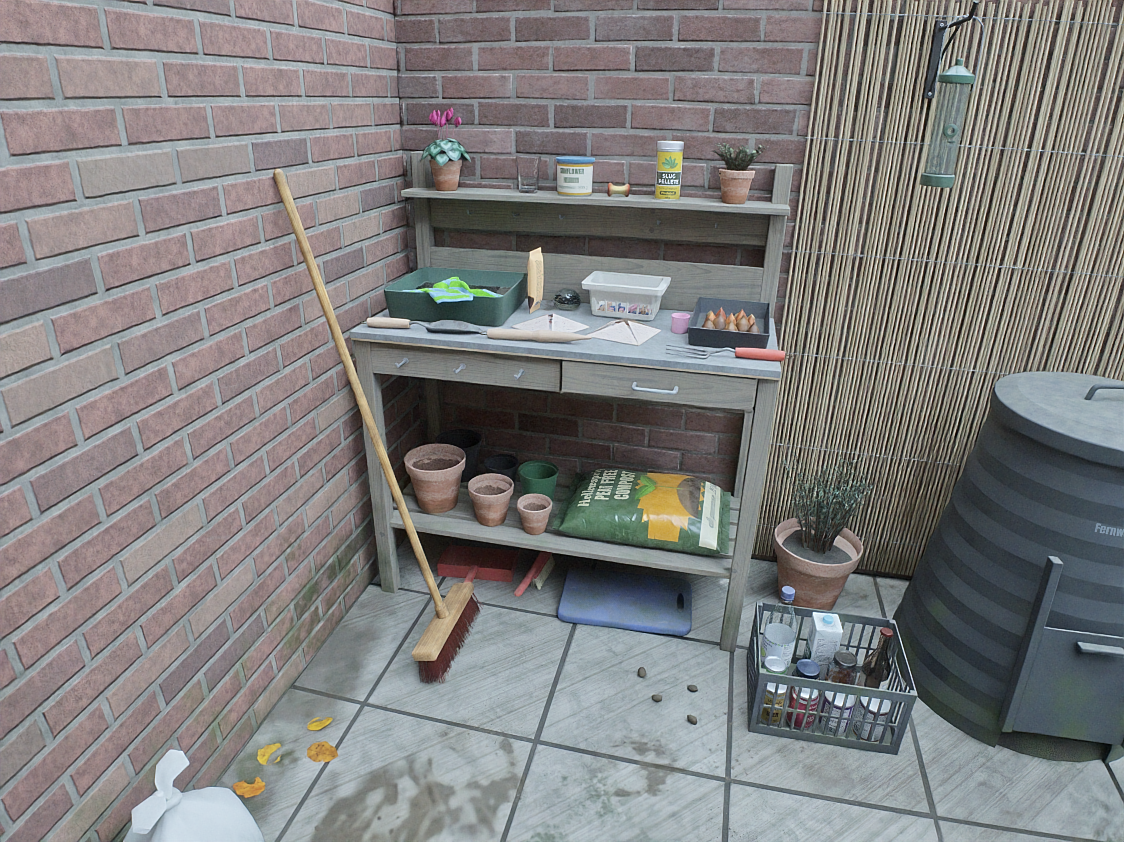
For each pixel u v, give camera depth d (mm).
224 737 1572
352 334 1838
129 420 1218
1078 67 1615
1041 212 1761
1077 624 1511
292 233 1631
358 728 1714
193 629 1438
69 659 1136
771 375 1617
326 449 1892
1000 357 1930
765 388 1649
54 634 1103
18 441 1011
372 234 2006
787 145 1863
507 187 2087
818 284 1970
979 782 1577
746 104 1849
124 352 1191
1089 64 1607
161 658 1352
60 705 1124
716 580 2282
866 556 2269
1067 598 1511
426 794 1550
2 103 921
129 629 1264
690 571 1919
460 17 1928
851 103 1770
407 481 2444
